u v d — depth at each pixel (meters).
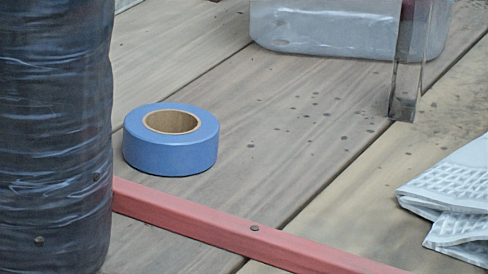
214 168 0.801
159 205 0.723
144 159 0.783
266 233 0.702
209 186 0.779
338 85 0.935
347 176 0.805
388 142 0.854
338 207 0.767
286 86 0.926
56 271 0.649
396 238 0.738
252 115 0.877
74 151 0.624
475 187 0.743
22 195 0.623
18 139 0.609
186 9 1.056
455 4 1.120
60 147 0.617
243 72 0.944
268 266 0.700
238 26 1.029
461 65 0.990
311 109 0.893
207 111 0.819
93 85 0.616
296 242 0.696
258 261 0.704
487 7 1.120
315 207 0.765
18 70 0.592
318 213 0.759
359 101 0.912
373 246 0.728
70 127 0.616
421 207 0.762
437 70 0.976
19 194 0.623
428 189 0.760
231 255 0.708
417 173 0.816
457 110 0.911
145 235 0.721
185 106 0.824
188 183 0.781
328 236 0.735
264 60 0.968
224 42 0.995
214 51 0.977
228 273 0.695
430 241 0.726
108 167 0.656
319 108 0.896
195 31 1.012
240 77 0.935
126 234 0.720
